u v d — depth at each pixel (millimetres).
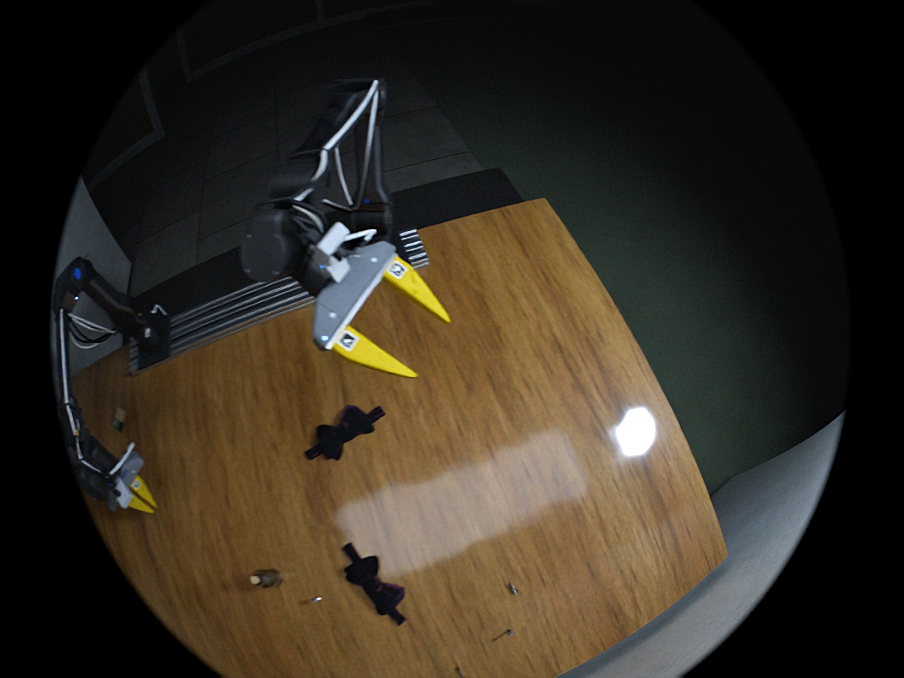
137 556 577
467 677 547
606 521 701
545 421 800
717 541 656
